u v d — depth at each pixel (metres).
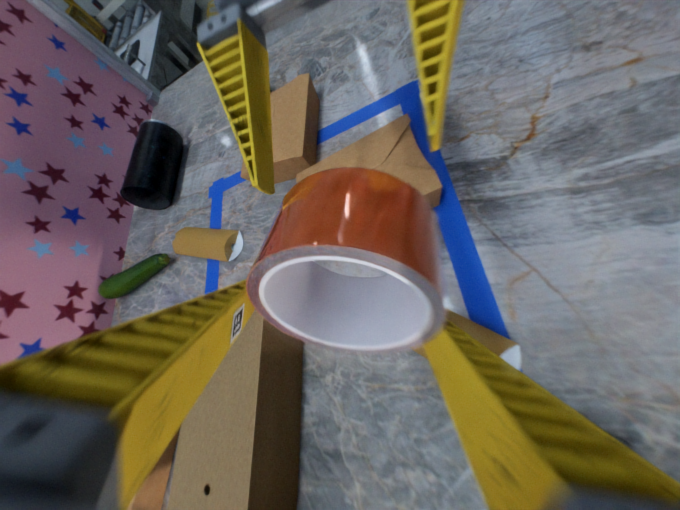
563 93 0.385
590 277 0.310
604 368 0.282
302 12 0.198
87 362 0.077
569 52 0.400
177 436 0.484
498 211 0.374
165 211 0.731
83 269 0.660
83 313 0.635
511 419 0.081
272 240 0.120
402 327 0.156
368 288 0.190
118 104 0.865
